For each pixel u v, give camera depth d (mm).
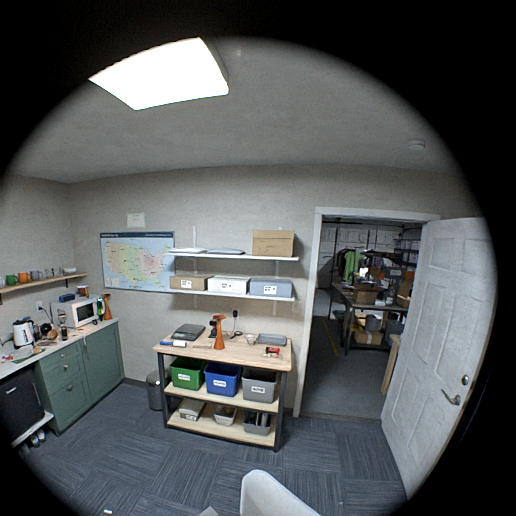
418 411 1589
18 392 1528
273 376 2243
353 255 7354
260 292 1873
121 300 2569
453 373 1260
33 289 2124
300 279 2056
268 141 1420
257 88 865
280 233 1726
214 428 2115
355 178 1754
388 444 1977
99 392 2404
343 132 1206
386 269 3346
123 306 2582
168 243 2255
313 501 1506
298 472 1756
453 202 1597
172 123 1186
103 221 2382
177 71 645
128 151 1578
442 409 1302
